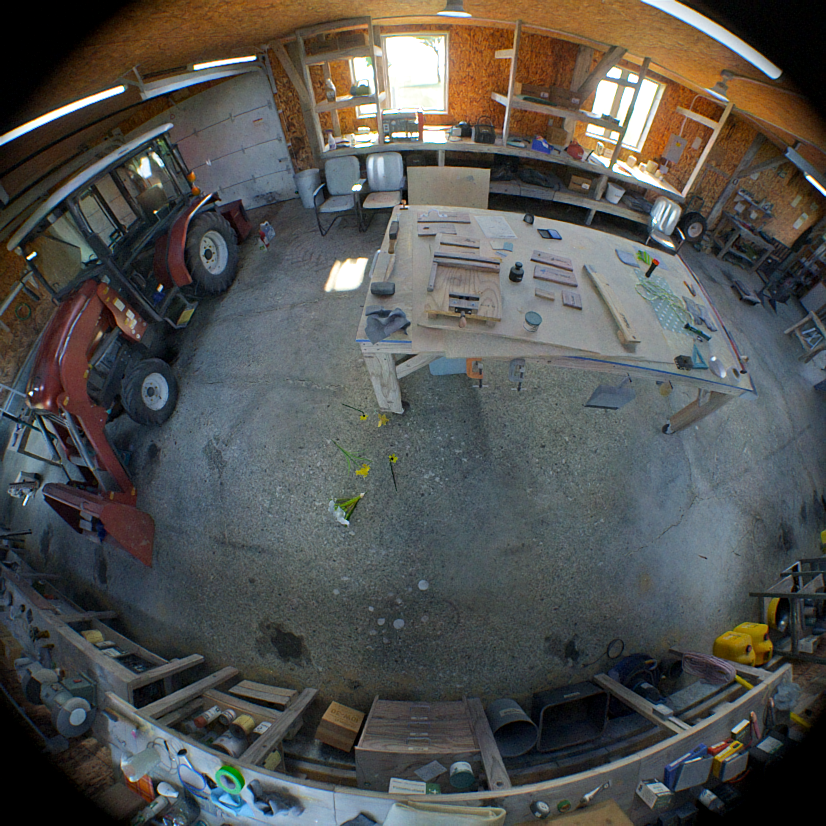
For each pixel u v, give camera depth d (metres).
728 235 3.009
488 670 1.394
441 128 2.755
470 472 1.958
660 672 1.186
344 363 2.348
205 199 2.010
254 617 1.548
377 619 1.574
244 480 1.966
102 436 1.483
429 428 2.097
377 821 0.415
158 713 0.616
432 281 1.207
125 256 1.934
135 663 1.032
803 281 2.855
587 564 1.644
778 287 2.459
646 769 0.405
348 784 0.822
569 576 1.623
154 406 2.022
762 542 1.442
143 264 2.094
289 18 0.808
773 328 2.648
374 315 1.239
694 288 1.454
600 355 1.157
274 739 0.745
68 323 1.154
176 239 1.871
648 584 1.516
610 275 1.419
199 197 1.989
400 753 0.762
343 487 1.941
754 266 3.125
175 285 2.095
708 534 1.591
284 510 1.876
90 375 1.465
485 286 1.219
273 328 2.562
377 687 1.365
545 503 1.844
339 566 1.722
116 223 1.783
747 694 0.442
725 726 0.392
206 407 2.239
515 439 2.041
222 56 1.189
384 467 1.992
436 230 1.545
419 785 0.655
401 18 1.244
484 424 2.096
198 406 2.247
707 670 0.814
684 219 3.084
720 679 0.698
